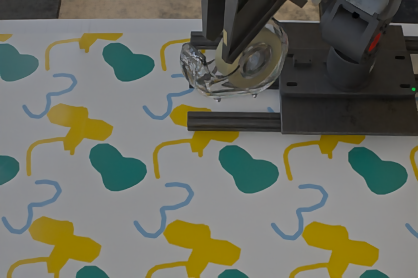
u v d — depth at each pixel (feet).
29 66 2.940
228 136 2.732
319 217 2.537
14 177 2.651
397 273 2.411
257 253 2.468
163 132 2.748
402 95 2.691
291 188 2.604
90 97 2.845
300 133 2.643
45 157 2.696
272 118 2.708
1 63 2.953
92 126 2.769
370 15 2.279
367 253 2.456
